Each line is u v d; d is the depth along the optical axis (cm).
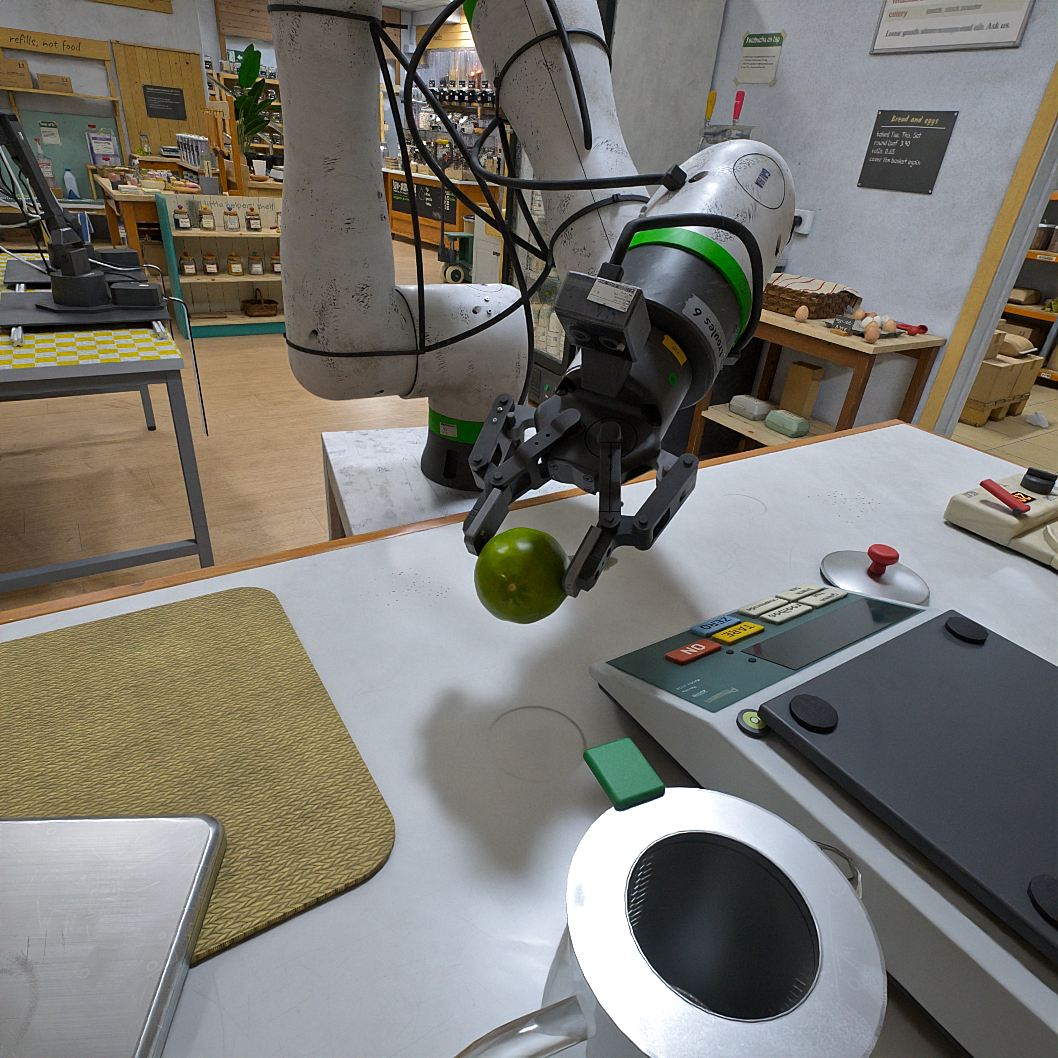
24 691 42.0
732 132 269.9
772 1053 18.4
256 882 32.7
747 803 25.6
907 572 63.1
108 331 174.2
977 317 234.9
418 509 86.0
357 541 61.5
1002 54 214.2
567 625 53.2
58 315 173.7
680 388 42.6
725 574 61.9
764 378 309.1
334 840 35.0
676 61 288.2
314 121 64.9
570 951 31.6
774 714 34.8
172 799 36.3
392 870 34.3
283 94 65.3
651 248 43.5
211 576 55.0
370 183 69.5
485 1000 29.5
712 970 27.5
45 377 148.3
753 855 24.0
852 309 272.4
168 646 46.7
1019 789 31.8
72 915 29.1
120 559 175.6
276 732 40.9
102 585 200.4
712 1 284.5
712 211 44.1
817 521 72.9
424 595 55.2
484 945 31.5
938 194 237.7
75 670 44.0
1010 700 37.3
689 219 37.9
